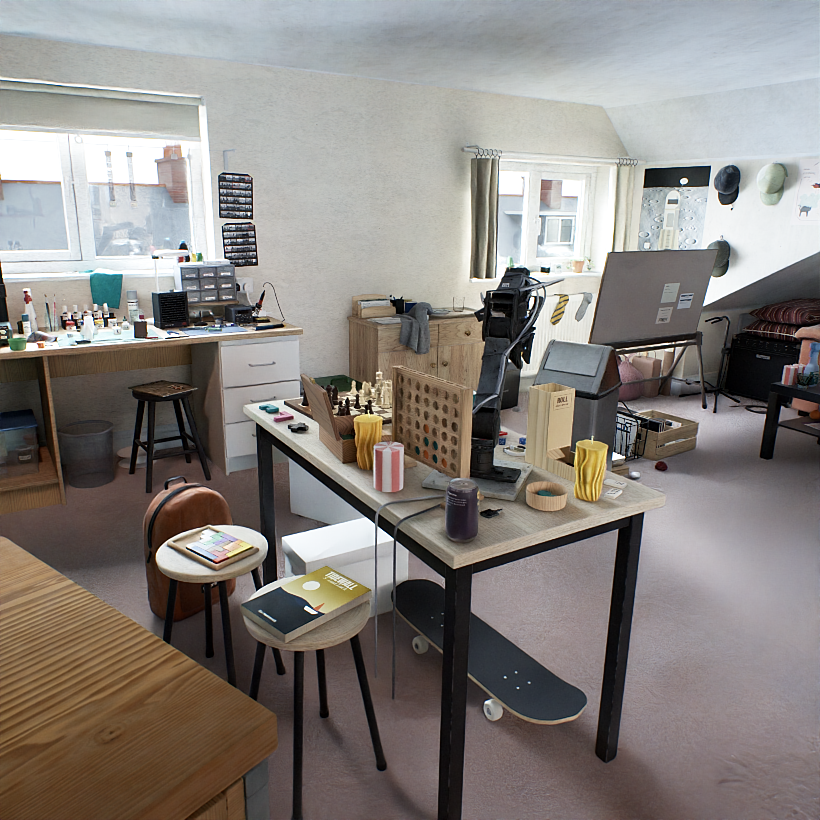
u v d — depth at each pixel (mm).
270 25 3067
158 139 3753
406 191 4556
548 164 5310
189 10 2849
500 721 1962
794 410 5105
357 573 2378
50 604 716
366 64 3874
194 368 3992
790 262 4590
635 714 1997
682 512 3346
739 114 4498
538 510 1526
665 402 5271
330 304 4466
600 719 1809
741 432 4577
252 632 1586
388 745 1869
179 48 3544
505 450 1879
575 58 3644
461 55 3612
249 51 3590
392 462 1590
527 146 4971
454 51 3522
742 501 3483
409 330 4306
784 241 4605
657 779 1770
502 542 1379
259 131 3978
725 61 3664
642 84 4362
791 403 4957
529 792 1725
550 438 1747
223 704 576
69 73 3437
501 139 4843
